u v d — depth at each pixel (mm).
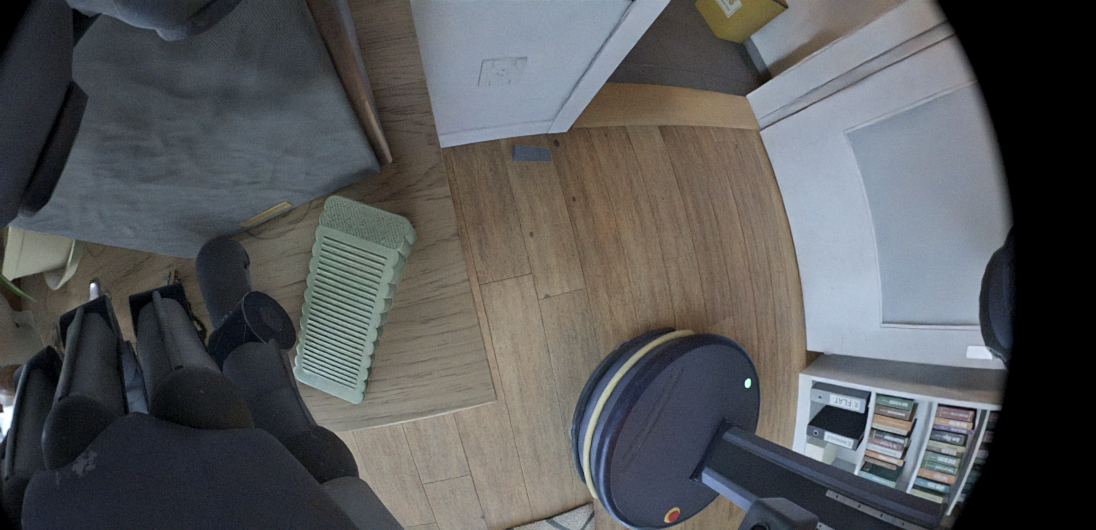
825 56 512
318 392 193
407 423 796
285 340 66
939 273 268
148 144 65
